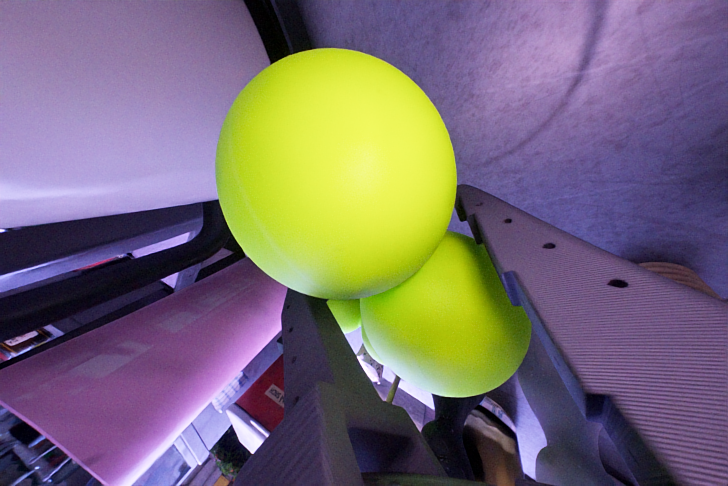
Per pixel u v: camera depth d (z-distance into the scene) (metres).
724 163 0.121
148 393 0.201
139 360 0.203
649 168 0.128
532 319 0.050
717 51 0.111
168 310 0.223
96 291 0.183
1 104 0.102
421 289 0.072
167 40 0.125
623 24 0.115
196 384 0.223
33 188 0.117
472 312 0.068
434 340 0.069
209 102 0.139
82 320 1.250
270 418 1.112
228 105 0.146
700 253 0.136
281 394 1.186
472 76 0.140
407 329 0.072
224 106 0.145
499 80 0.135
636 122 0.123
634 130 0.125
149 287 1.418
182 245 0.223
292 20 0.163
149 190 0.145
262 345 0.283
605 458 0.219
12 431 1.105
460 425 0.185
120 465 0.195
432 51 0.144
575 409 0.145
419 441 0.063
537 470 0.132
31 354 0.734
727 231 0.129
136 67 0.119
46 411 0.177
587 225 0.147
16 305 0.165
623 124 0.125
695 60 0.113
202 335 0.230
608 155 0.131
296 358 0.064
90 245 0.423
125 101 0.118
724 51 0.110
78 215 0.142
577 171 0.138
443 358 0.070
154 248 0.772
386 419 0.055
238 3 0.151
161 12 0.125
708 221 0.130
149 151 0.130
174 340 0.218
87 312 1.289
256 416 1.121
